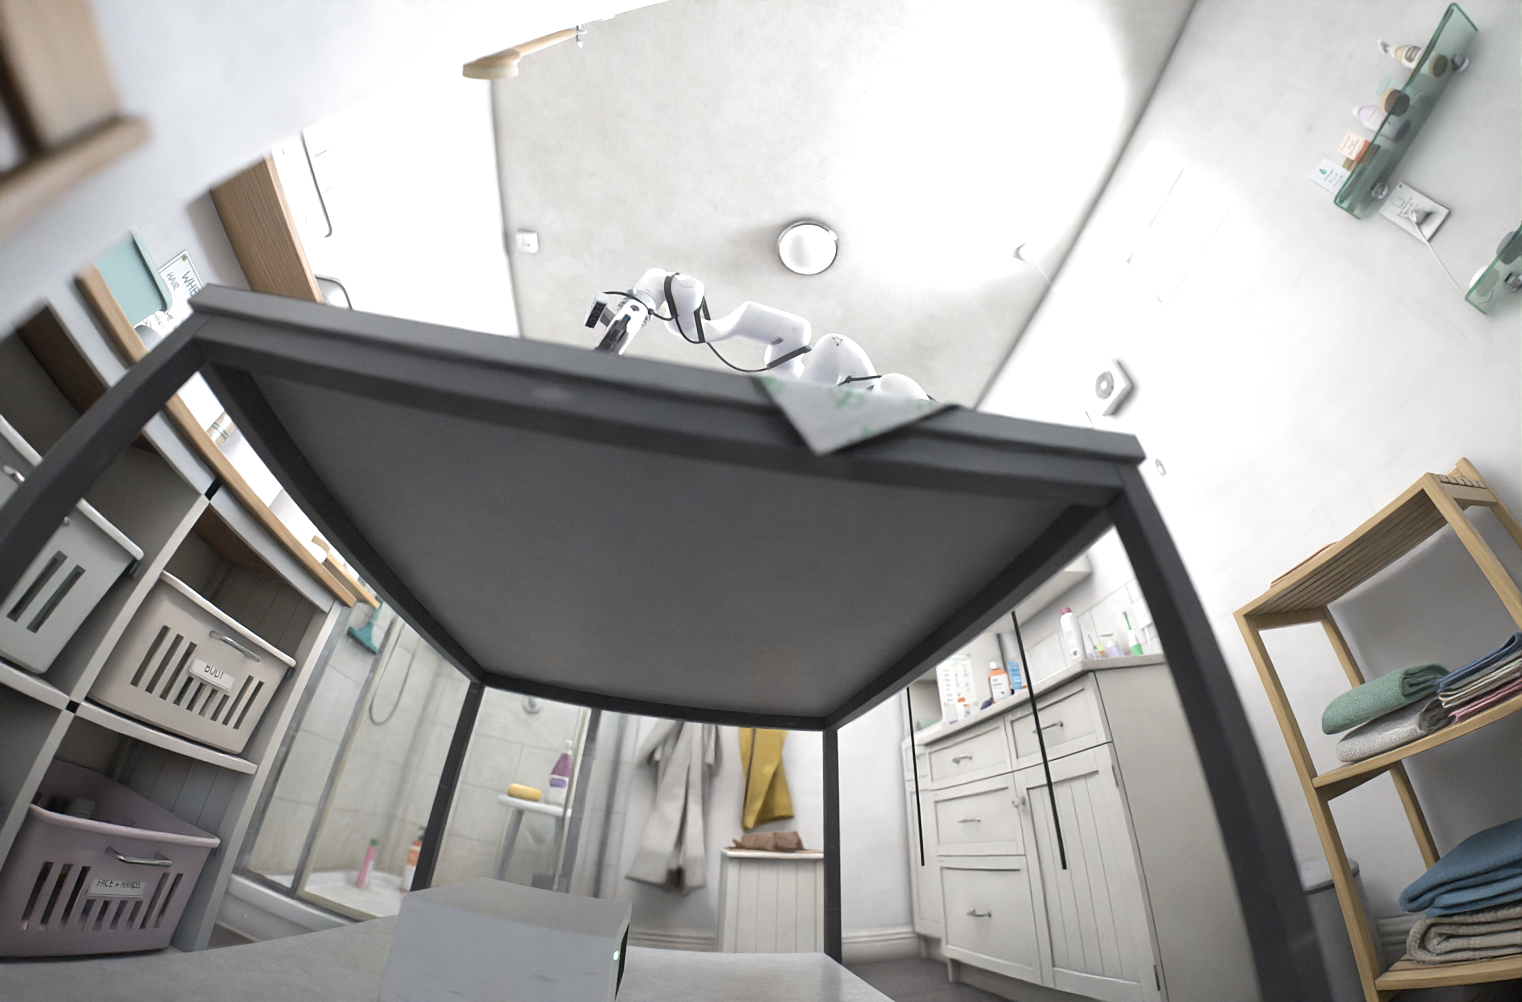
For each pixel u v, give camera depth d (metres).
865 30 1.569
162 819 0.407
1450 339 0.645
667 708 1.203
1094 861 0.811
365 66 0.281
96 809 0.353
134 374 0.291
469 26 0.390
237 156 0.200
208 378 0.378
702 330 1.152
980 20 1.522
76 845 0.215
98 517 0.337
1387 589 0.692
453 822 1.426
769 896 1.240
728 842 1.633
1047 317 2.226
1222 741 0.275
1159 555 0.394
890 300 2.319
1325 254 0.954
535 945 0.400
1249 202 1.198
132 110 0.132
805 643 0.827
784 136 1.831
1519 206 0.503
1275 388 1.072
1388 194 0.786
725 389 0.431
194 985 0.173
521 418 0.396
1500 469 0.521
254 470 0.649
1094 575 1.625
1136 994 0.554
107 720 0.308
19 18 0.064
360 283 1.218
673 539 0.587
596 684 1.117
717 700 1.151
